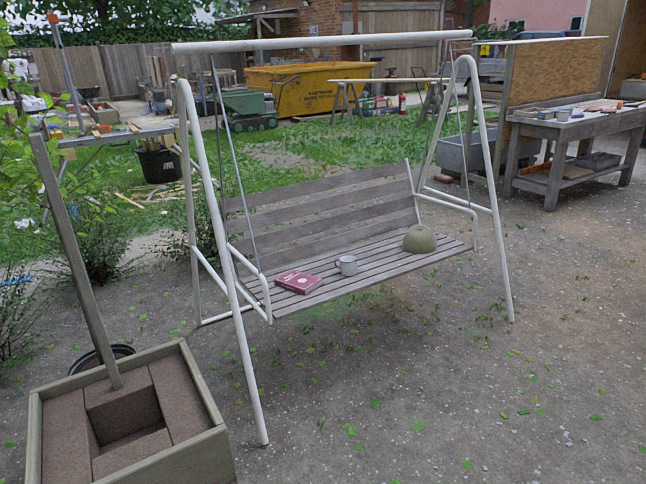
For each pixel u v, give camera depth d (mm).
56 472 1396
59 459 1440
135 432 1788
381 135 7356
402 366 2219
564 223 3738
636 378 2071
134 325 2652
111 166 6232
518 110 3960
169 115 10576
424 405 1980
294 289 2032
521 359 2226
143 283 3118
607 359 2197
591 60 4412
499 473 1659
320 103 9343
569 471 1654
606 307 2602
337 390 2088
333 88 9333
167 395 1682
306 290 1999
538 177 4182
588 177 4114
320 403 2019
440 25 12632
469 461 1711
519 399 1986
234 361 2311
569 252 3255
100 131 7175
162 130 4708
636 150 4363
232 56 15287
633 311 2553
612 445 1748
